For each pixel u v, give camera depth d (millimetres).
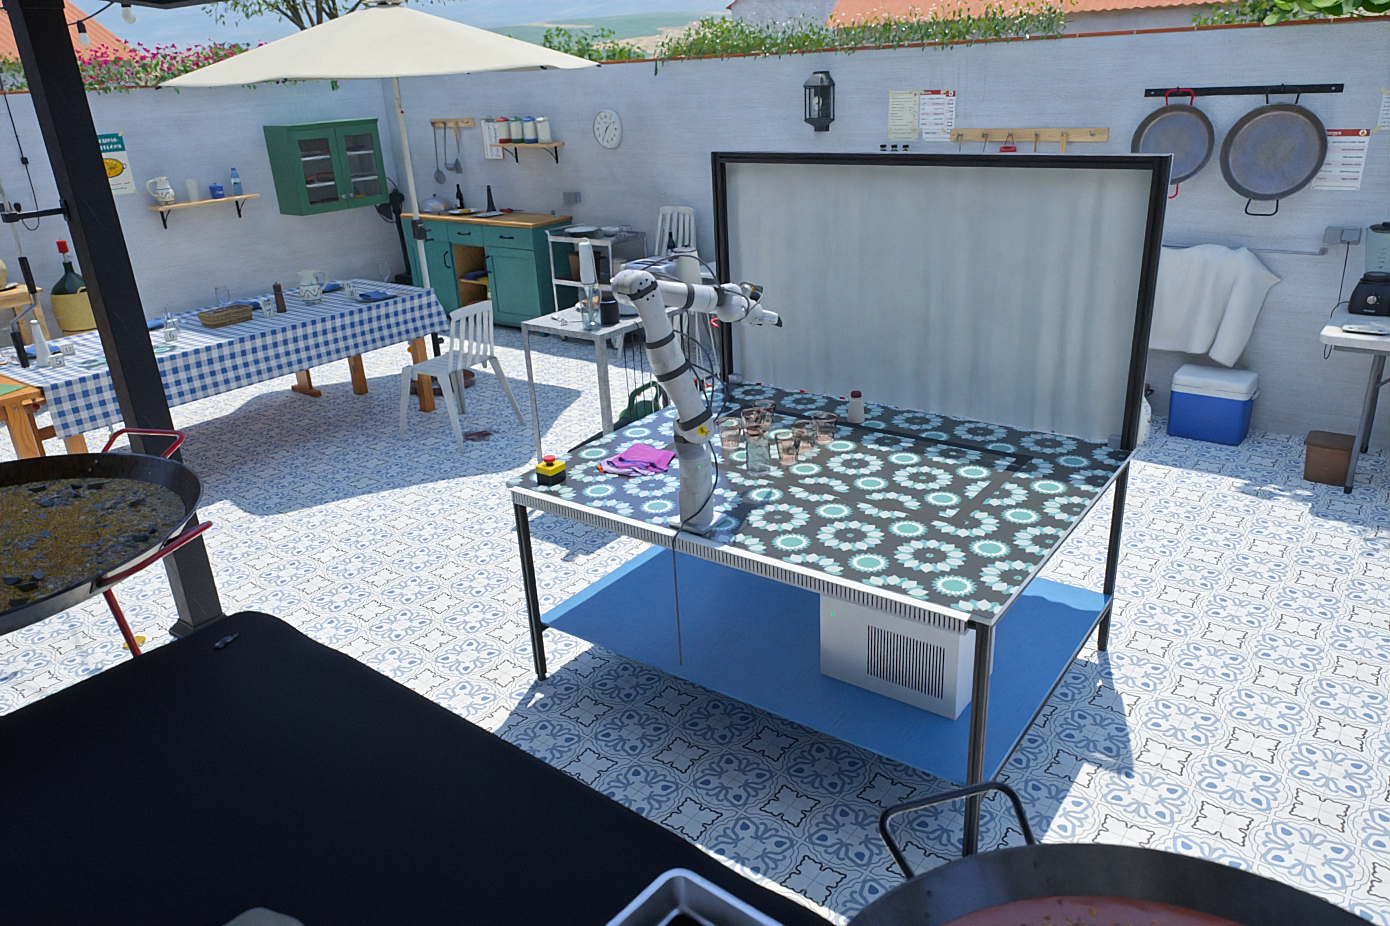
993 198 3226
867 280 3594
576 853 1676
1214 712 3124
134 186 7347
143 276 7521
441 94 8372
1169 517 4412
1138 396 3107
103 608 4111
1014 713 2802
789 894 2526
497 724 3246
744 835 2726
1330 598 3718
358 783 1871
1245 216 5043
